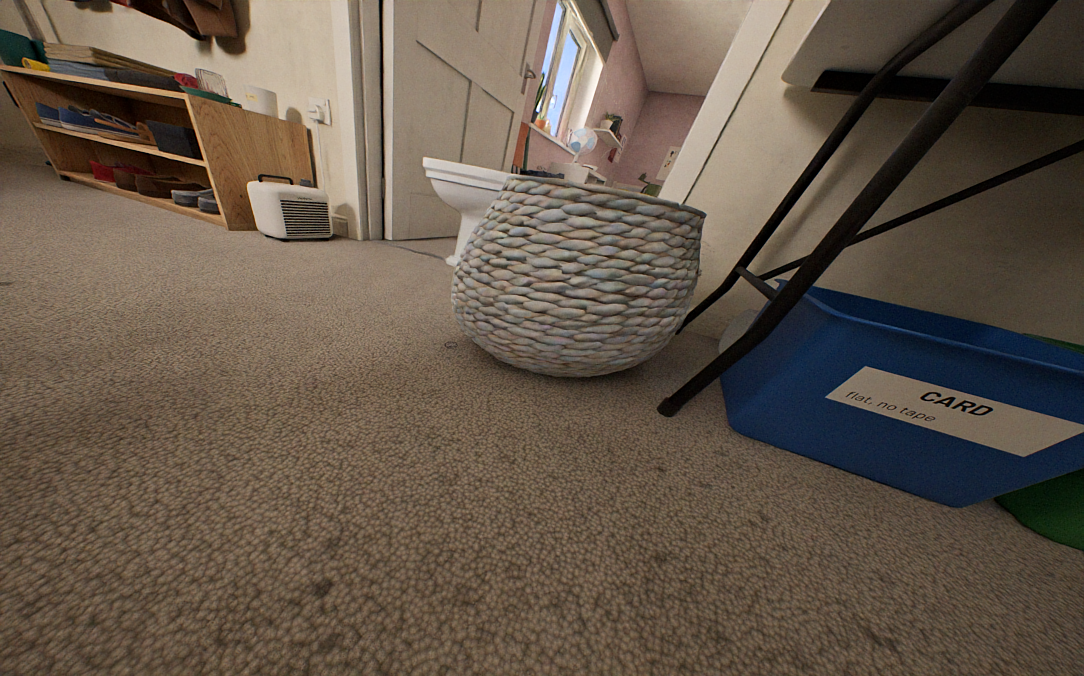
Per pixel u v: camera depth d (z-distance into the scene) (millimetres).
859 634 263
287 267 822
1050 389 323
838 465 457
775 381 439
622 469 385
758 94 665
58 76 977
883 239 703
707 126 709
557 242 370
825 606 279
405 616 221
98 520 240
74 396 338
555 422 443
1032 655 272
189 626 197
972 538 385
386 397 427
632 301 388
